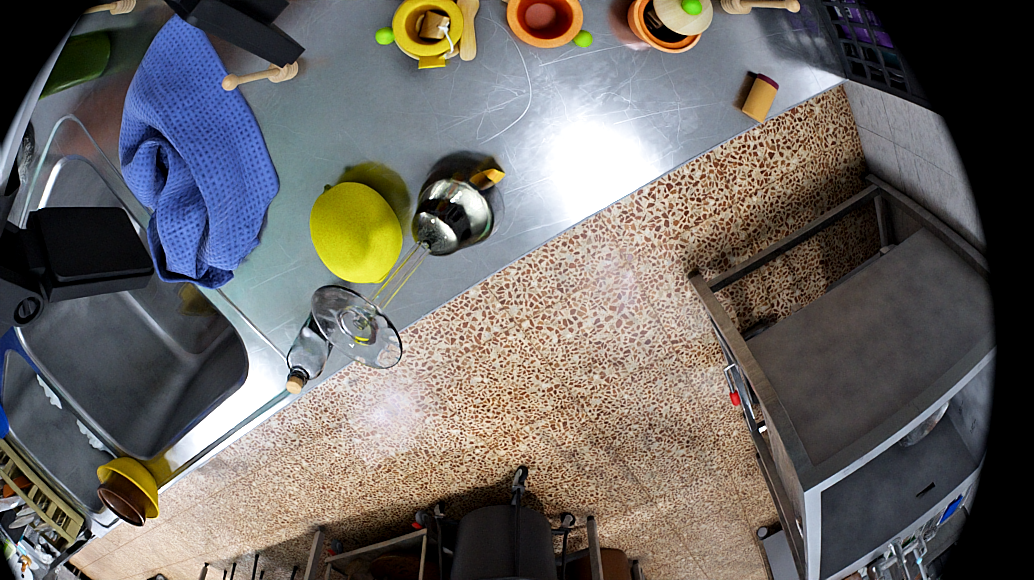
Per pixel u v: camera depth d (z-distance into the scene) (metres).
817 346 0.925
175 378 0.870
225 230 0.391
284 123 0.367
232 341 0.806
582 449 1.867
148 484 0.682
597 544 2.022
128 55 0.299
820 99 0.980
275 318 0.494
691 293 1.427
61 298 0.080
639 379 1.644
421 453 1.906
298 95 0.351
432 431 1.826
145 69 0.305
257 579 2.916
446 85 0.350
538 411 1.746
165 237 0.372
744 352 1.037
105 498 0.653
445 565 2.201
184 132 0.328
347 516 2.233
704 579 2.711
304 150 0.383
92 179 0.497
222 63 0.324
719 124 0.352
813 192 1.170
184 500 2.331
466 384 1.677
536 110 0.361
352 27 0.316
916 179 0.803
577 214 0.417
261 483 2.121
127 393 0.752
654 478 1.986
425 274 0.459
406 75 0.344
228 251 0.408
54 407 0.916
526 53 0.331
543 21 0.305
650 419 1.762
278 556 2.612
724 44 0.304
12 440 0.754
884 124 0.829
